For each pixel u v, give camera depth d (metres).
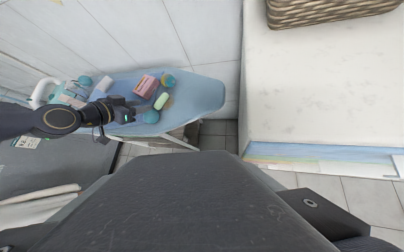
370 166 0.317
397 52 0.177
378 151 0.175
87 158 1.182
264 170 1.078
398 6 0.202
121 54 0.618
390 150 0.170
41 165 0.902
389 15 0.200
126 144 1.553
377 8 0.193
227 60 0.594
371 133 0.152
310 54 0.210
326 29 0.220
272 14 0.222
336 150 0.193
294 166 0.504
